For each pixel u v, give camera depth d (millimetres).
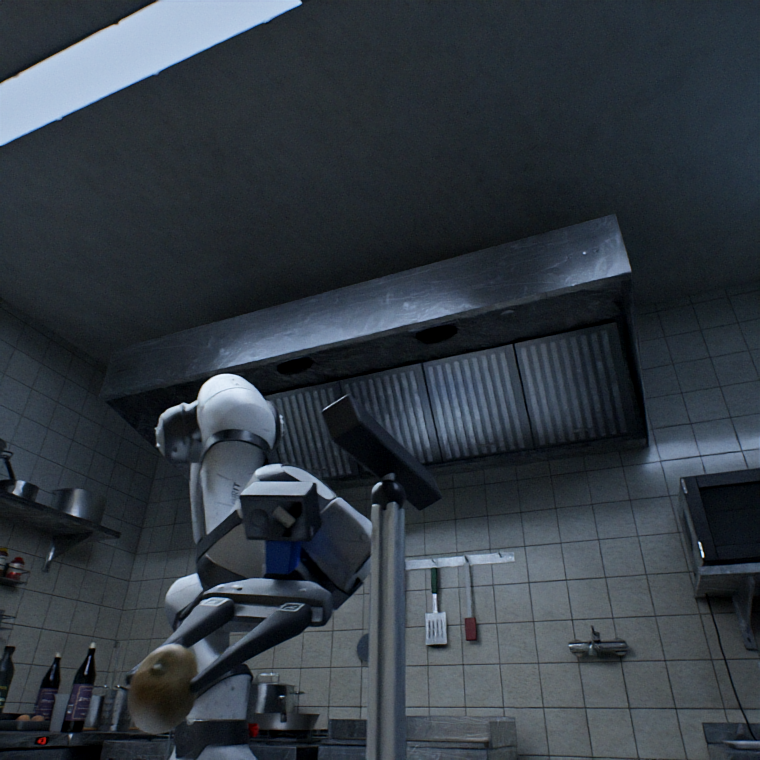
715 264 2497
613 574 2236
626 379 2363
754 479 1840
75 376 3068
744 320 2521
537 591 2314
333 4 1609
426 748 1689
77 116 1920
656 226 2311
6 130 1900
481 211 2254
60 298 2756
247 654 398
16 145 2020
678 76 1776
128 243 2431
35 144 2016
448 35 1678
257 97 1853
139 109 1895
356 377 2748
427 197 2198
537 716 2107
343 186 2157
